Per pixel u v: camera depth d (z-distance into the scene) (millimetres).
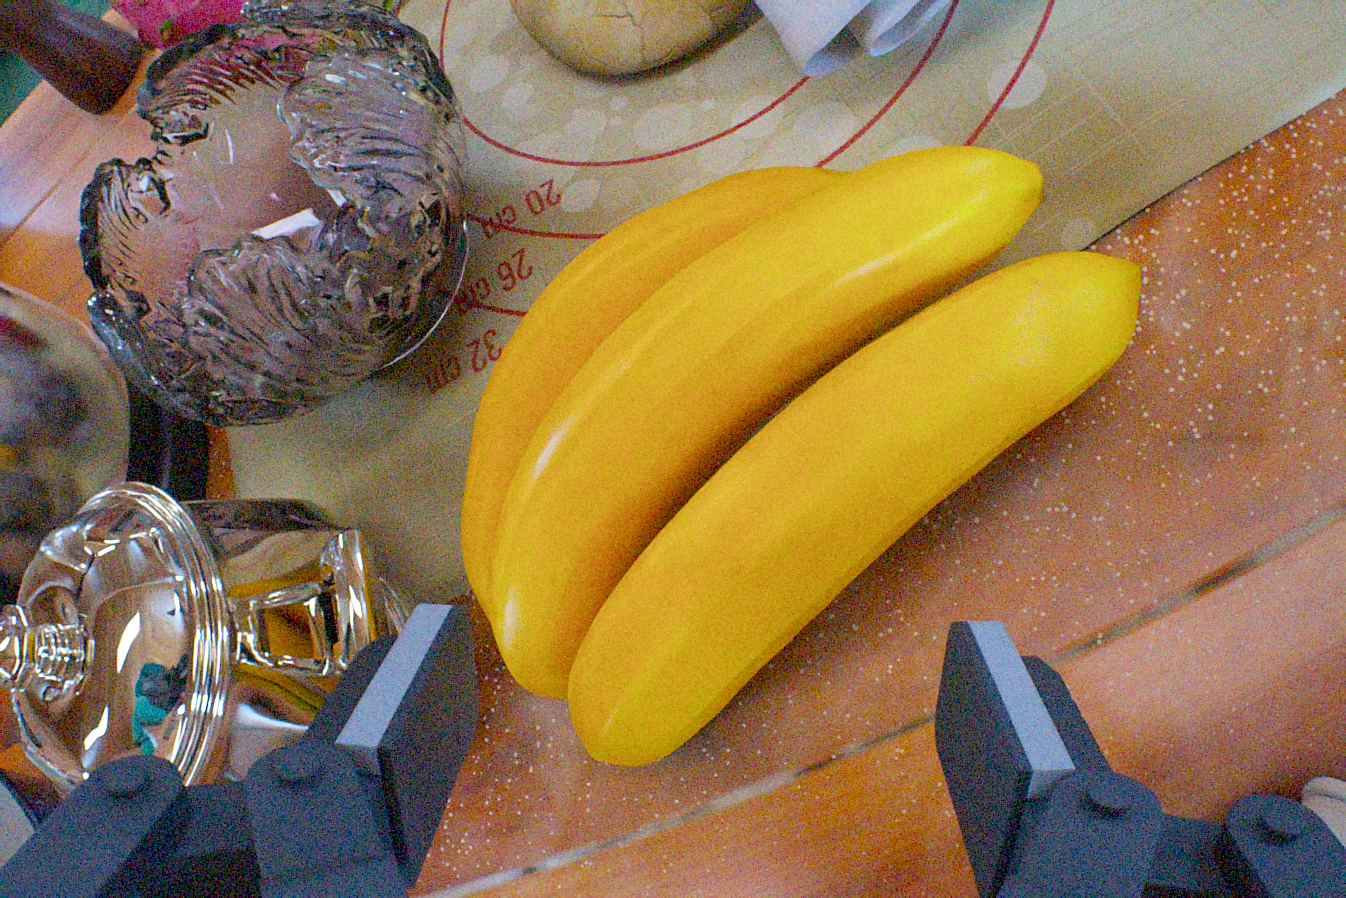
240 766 228
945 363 178
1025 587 236
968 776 116
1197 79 243
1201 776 204
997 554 241
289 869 80
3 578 304
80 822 83
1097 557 229
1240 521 215
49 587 226
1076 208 251
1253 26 239
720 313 190
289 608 247
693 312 192
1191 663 212
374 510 335
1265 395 219
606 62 323
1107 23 259
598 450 194
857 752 245
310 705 242
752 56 314
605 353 202
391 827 105
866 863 235
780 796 249
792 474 174
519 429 231
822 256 190
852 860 236
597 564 202
